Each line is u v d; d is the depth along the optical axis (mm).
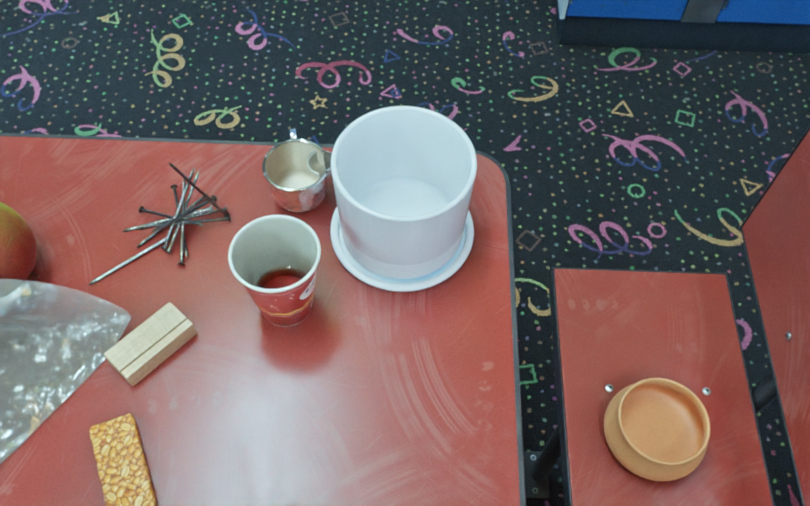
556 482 1535
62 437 805
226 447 804
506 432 819
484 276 914
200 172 981
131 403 825
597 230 1839
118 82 2040
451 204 797
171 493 779
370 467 797
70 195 959
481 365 857
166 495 778
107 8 2179
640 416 1125
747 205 1886
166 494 778
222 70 2070
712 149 1972
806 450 942
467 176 858
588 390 1154
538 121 2006
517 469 799
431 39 2147
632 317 1218
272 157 933
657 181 1917
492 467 800
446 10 2206
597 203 1879
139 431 810
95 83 2037
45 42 2107
